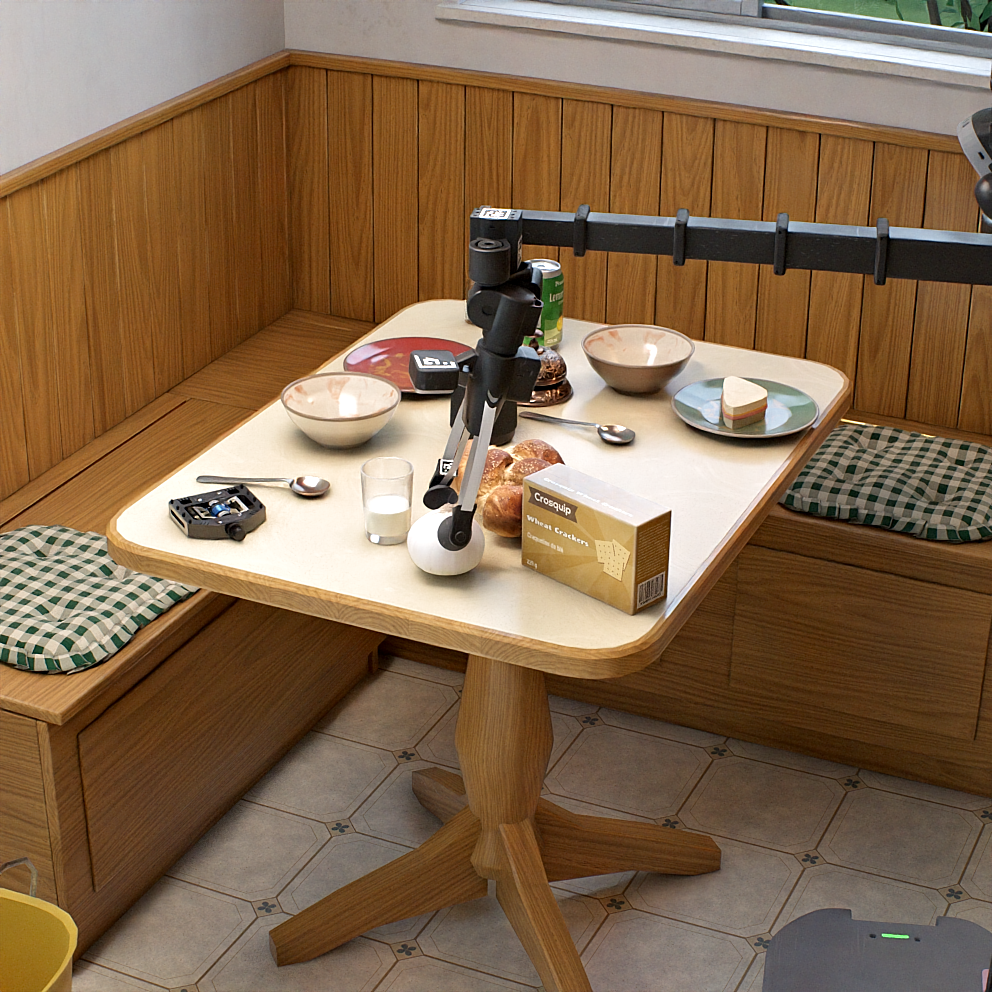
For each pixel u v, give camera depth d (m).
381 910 2.922
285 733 3.314
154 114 3.357
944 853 3.162
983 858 3.149
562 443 2.707
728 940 2.968
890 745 3.300
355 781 3.331
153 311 3.503
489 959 2.926
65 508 3.184
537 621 2.284
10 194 3.065
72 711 2.677
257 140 3.708
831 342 3.529
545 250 3.689
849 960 2.673
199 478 2.592
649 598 2.310
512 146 3.637
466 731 2.849
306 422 2.634
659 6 3.524
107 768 2.815
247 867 3.114
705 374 2.923
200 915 3.004
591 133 3.561
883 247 2.200
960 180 3.319
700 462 2.660
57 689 2.704
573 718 3.511
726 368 2.944
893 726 3.284
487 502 2.435
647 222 2.251
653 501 2.556
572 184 3.615
